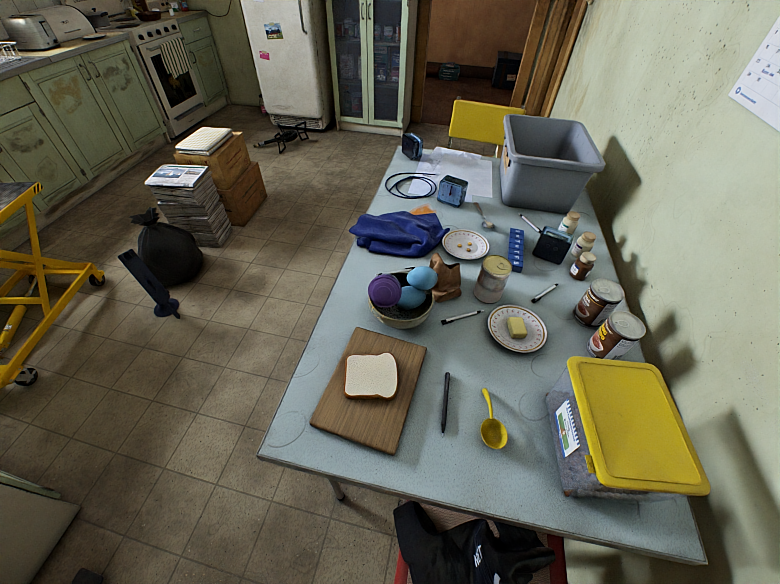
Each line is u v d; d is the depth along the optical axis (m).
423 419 0.668
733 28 0.707
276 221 2.330
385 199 1.200
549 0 2.601
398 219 1.087
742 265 0.606
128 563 1.058
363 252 1.005
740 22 0.688
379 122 3.211
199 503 1.185
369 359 0.726
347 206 2.468
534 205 1.157
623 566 0.765
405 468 0.606
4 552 0.920
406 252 0.991
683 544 0.528
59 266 1.638
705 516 0.583
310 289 1.904
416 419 0.668
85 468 1.247
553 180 1.071
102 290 1.868
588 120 1.509
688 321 0.719
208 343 1.647
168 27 2.810
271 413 1.418
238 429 1.369
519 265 0.948
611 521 0.552
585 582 0.897
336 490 1.073
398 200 1.198
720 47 0.741
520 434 0.651
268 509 1.180
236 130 3.359
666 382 0.752
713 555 0.550
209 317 1.755
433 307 0.866
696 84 0.810
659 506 0.566
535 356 0.772
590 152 1.089
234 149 2.098
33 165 2.075
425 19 2.881
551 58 2.731
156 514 1.156
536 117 1.247
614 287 0.781
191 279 1.939
